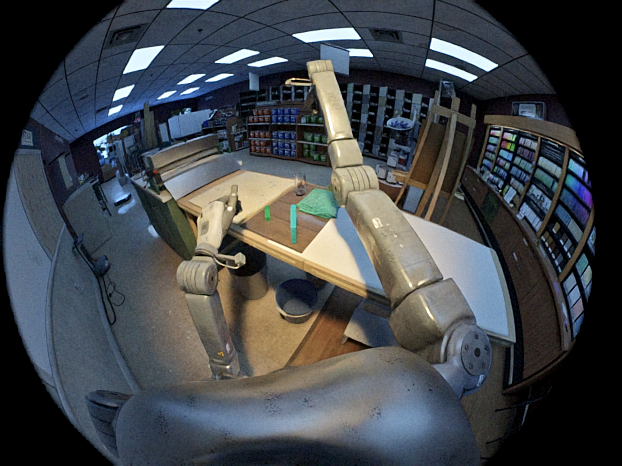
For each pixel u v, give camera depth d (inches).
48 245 15.95
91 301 33.58
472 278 18.56
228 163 47.58
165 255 67.31
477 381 3.52
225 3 23.89
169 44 44.84
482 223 80.75
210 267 14.55
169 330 42.19
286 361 39.31
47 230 16.69
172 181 35.94
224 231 17.71
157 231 69.75
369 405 2.79
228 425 2.40
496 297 15.05
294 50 105.66
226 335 16.92
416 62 81.35
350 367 4.38
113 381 16.61
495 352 27.70
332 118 17.06
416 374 3.45
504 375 18.29
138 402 2.27
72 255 33.34
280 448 1.97
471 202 103.17
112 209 107.14
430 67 79.12
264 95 210.56
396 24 36.44
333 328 46.69
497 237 59.12
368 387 3.35
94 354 17.22
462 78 66.74
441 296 7.70
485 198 78.98
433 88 118.49
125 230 81.92
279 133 155.99
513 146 48.83
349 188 16.50
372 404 2.80
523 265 33.10
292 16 45.69
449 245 24.38
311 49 102.37
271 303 53.15
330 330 46.24
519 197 48.51
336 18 45.30
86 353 14.22
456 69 57.79
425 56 63.03
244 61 126.45
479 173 95.64
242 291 51.01
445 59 52.25
